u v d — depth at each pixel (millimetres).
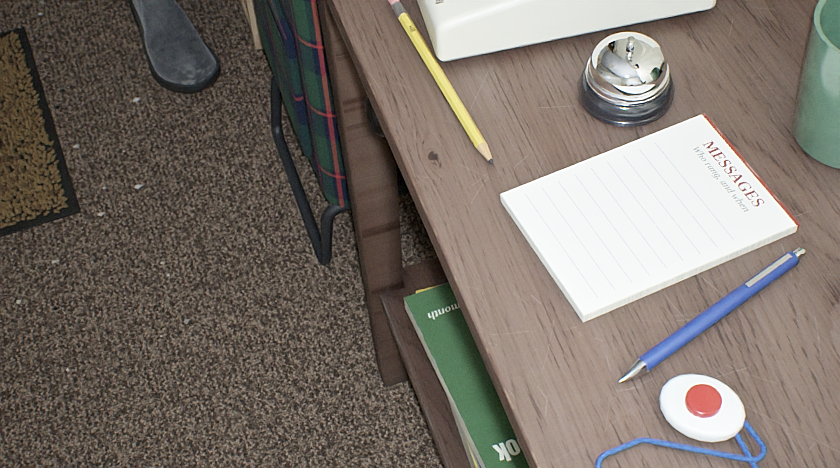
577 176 857
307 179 1910
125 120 2000
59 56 2093
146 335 1758
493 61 935
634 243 821
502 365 781
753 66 919
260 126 1978
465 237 840
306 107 1610
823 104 826
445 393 1447
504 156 880
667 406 746
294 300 1780
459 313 1433
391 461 1625
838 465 730
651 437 747
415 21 964
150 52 2032
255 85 2031
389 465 1622
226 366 1722
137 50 2092
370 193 1389
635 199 843
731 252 814
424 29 958
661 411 757
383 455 1631
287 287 1794
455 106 901
